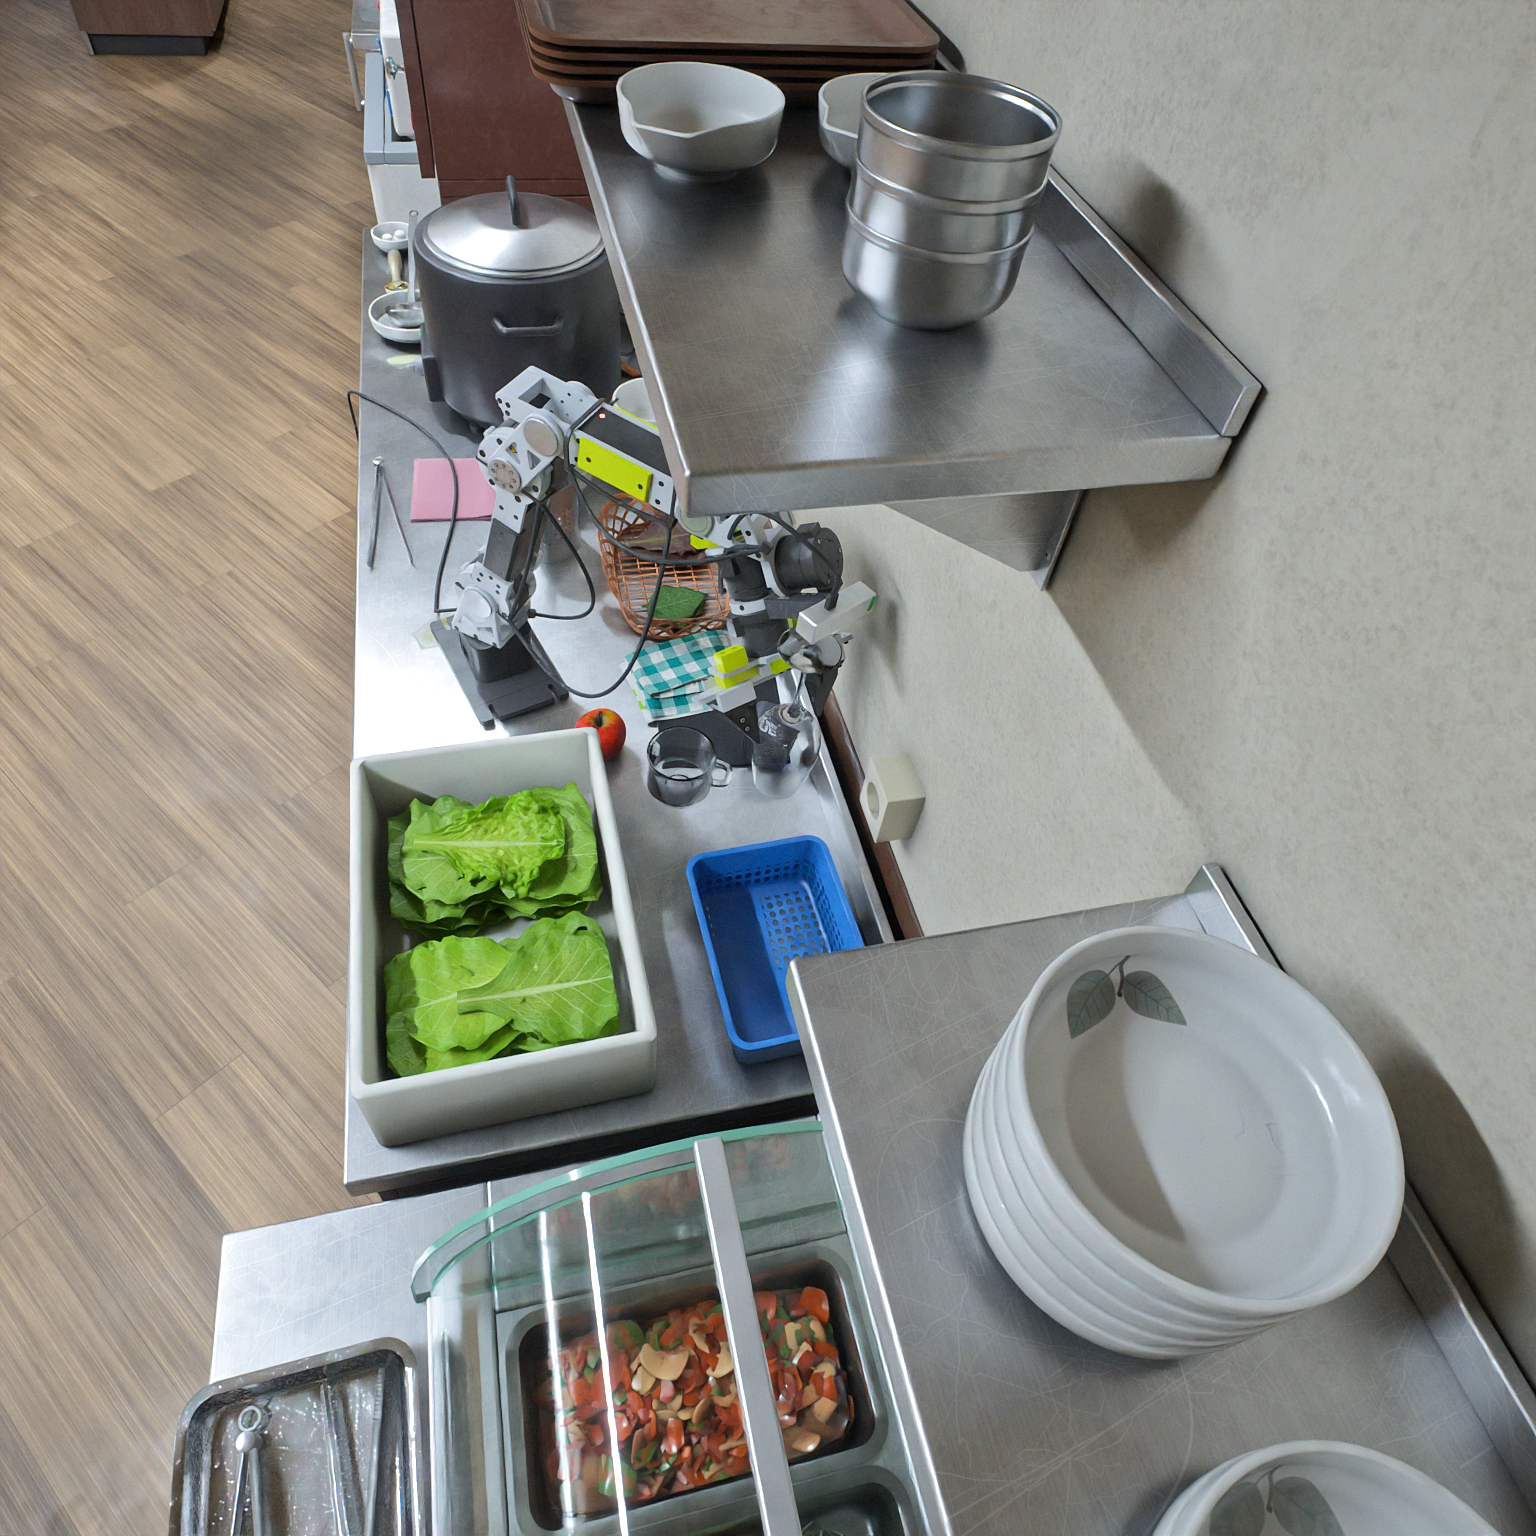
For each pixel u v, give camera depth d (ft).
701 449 1.624
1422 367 1.427
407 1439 2.802
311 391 10.832
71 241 12.412
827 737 4.558
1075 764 2.476
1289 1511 1.325
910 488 1.702
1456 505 1.401
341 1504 2.737
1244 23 1.669
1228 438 1.783
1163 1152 1.426
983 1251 1.581
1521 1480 1.432
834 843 4.242
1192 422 1.800
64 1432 5.052
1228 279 1.775
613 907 3.840
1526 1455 1.419
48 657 8.200
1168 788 2.121
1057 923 1.970
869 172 1.738
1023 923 1.964
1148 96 1.923
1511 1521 1.416
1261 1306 1.205
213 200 13.389
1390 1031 1.624
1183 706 2.040
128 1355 5.275
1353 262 1.518
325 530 9.445
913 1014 1.824
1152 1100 1.473
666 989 3.779
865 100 1.713
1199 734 2.002
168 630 8.492
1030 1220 1.372
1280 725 1.782
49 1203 5.693
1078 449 1.724
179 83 15.738
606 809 3.748
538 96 6.001
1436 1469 1.448
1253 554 1.796
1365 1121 1.401
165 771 7.593
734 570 3.557
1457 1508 1.260
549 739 3.948
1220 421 1.771
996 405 1.781
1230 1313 1.228
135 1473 4.974
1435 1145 1.565
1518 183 1.266
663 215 2.147
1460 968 1.484
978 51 2.522
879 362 1.840
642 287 1.943
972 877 3.160
